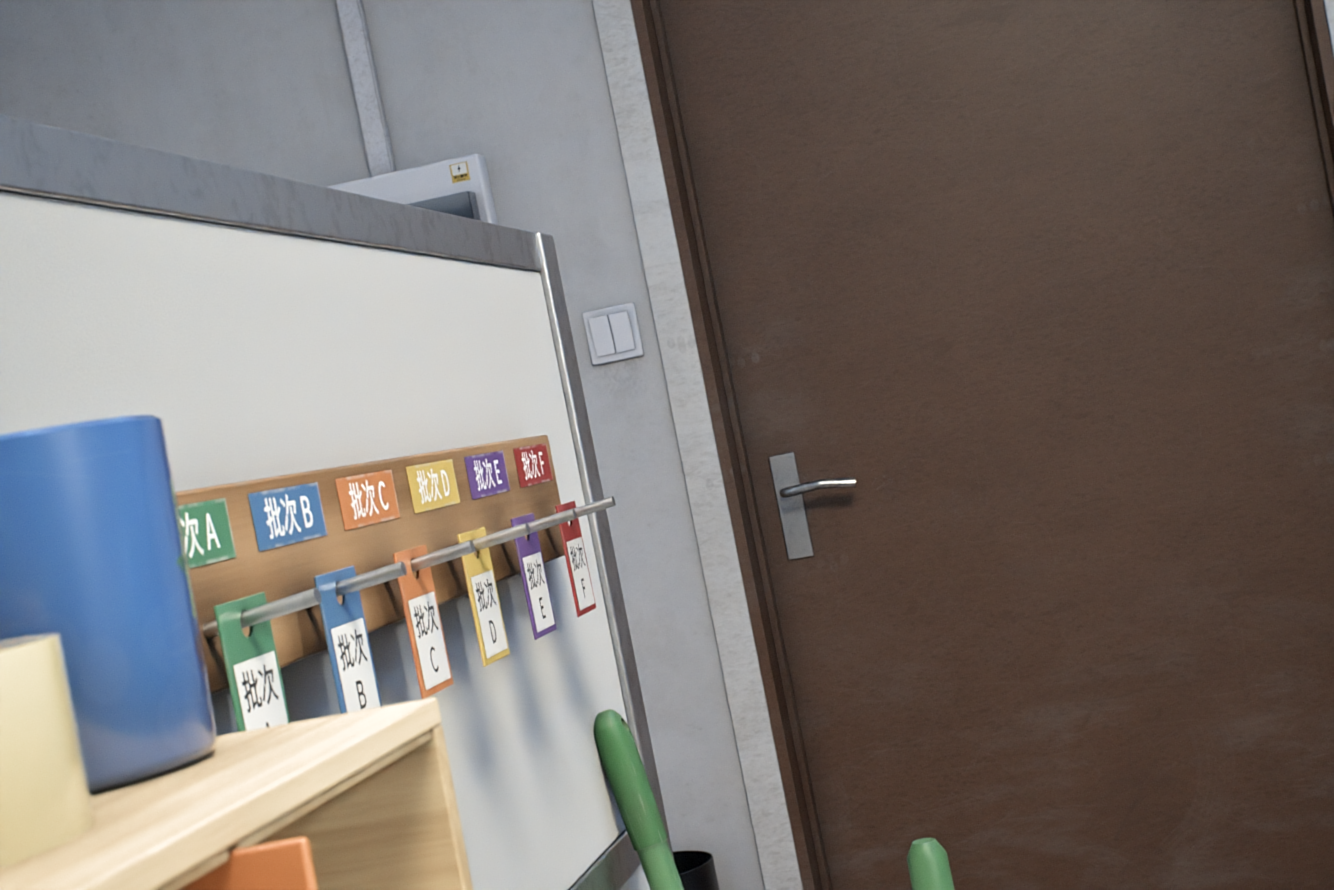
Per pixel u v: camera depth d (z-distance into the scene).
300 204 1.117
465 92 3.355
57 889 0.412
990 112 3.287
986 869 3.335
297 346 1.079
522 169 3.342
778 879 3.295
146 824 0.477
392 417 1.202
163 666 0.564
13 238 0.813
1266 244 3.215
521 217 3.345
